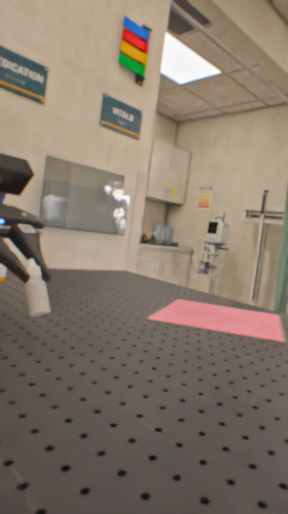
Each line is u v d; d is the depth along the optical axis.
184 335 0.543
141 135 1.534
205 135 4.336
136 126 1.501
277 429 0.295
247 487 0.218
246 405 0.332
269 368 0.444
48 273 0.422
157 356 0.433
